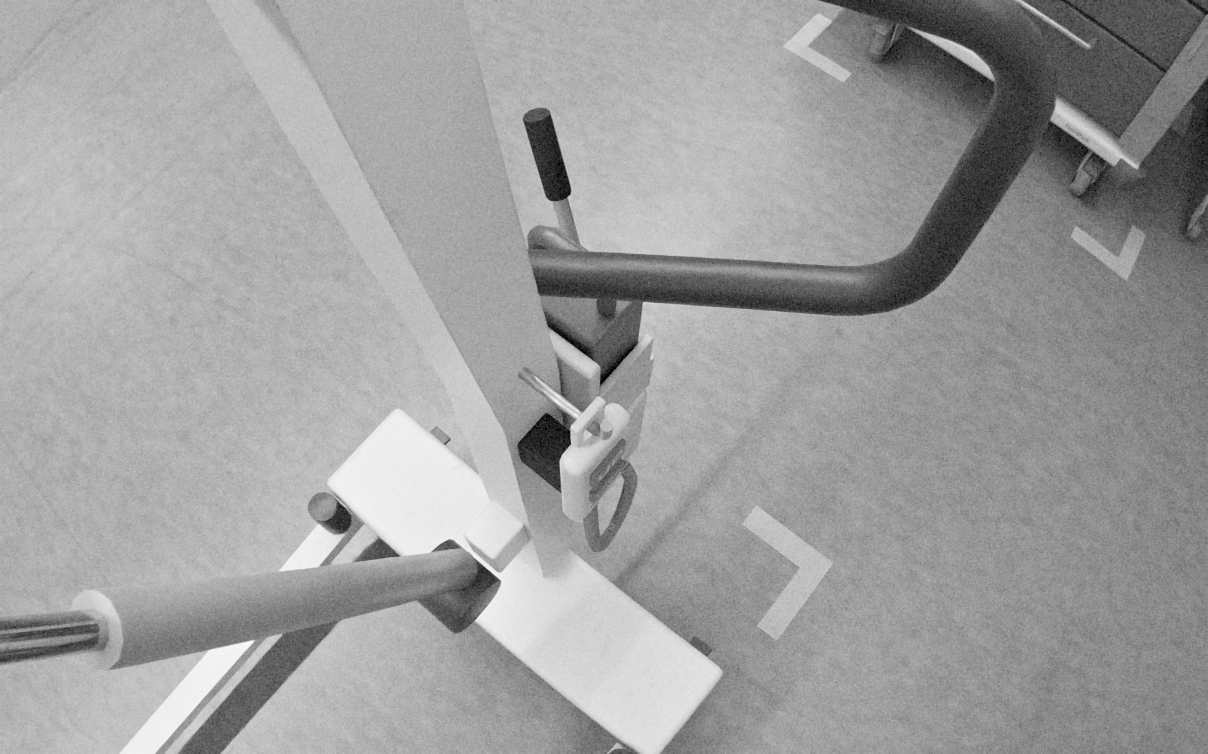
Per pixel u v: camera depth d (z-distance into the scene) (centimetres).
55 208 163.5
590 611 112.0
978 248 162.2
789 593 134.3
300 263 157.8
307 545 122.8
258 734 122.5
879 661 129.7
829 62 181.4
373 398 146.8
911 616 132.7
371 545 136.3
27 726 119.2
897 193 167.0
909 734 124.6
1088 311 157.1
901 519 139.5
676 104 174.8
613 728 105.8
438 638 130.4
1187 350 154.1
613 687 107.9
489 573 88.3
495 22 184.4
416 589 70.8
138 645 36.5
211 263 157.6
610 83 176.9
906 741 124.1
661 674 108.7
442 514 117.0
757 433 145.5
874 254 160.8
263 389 147.1
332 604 56.2
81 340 150.4
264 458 141.8
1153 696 125.2
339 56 24.2
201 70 179.2
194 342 150.6
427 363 149.7
